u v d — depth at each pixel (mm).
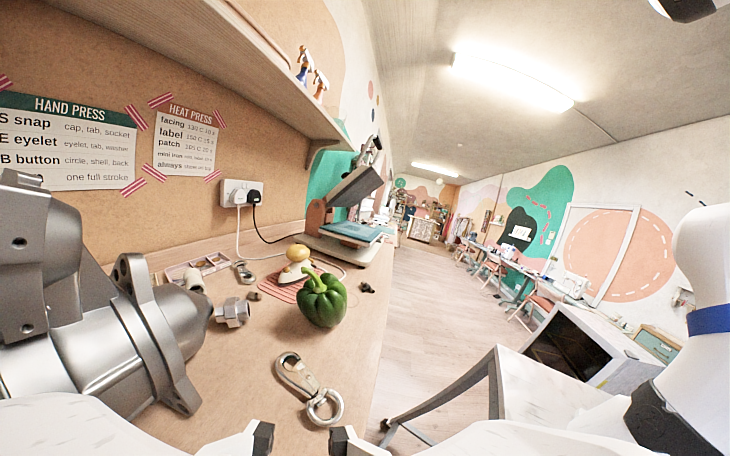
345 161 1080
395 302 1571
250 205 395
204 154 223
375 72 964
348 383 132
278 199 553
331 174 935
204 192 258
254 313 197
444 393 249
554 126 706
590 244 618
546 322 422
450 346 976
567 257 930
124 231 94
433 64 871
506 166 2287
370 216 3021
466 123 1662
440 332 1150
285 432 63
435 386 632
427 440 259
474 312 1478
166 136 126
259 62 139
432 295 1815
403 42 660
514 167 2135
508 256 1952
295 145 532
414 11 365
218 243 324
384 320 259
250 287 253
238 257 341
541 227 1477
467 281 2431
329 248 500
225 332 142
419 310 1473
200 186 243
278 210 573
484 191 3549
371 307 292
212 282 219
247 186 360
